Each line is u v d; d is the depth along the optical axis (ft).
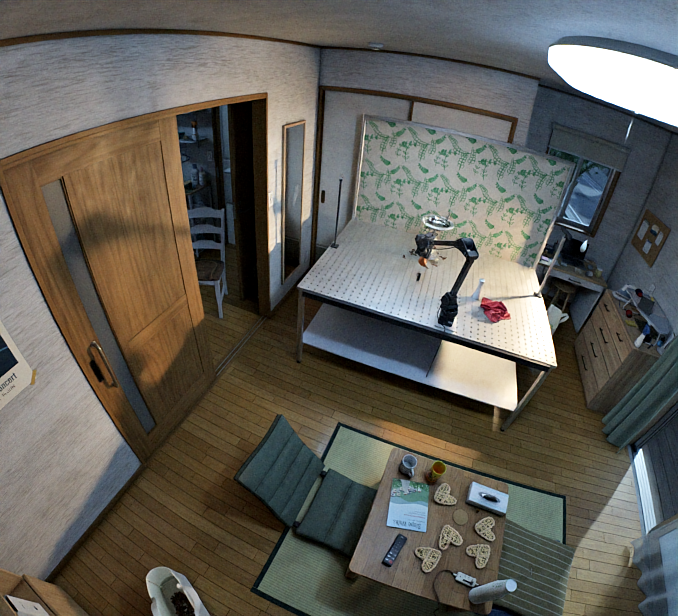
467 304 7.467
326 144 10.250
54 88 2.958
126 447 5.959
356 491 6.198
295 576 5.072
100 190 4.162
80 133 3.484
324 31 4.867
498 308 7.211
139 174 4.709
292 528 5.831
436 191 9.208
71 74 3.070
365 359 8.560
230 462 6.955
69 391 4.433
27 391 3.726
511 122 7.354
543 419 7.690
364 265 8.642
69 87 3.122
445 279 8.271
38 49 2.576
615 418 6.714
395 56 7.729
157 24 3.442
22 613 2.578
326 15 3.285
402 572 4.148
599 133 8.153
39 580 3.704
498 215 8.711
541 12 1.561
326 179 10.940
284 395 8.506
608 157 8.305
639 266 8.286
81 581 4.478
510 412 7.961
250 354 9.600
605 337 7.837
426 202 9.527
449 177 8.811
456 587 3.863
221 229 10.368
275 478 5.656
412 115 8.496
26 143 2.919
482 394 7.603
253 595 4.761
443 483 5.338
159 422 6.922
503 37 2.827
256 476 5.429
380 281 8.091
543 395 8.339
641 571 4.036
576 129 8.511
